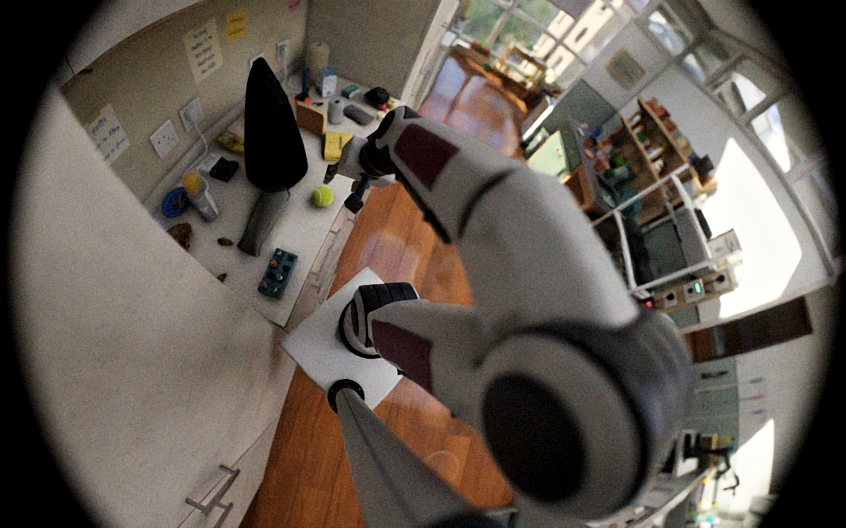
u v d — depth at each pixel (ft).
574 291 0.301
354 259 5.203
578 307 0.293
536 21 9.789
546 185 0.381
